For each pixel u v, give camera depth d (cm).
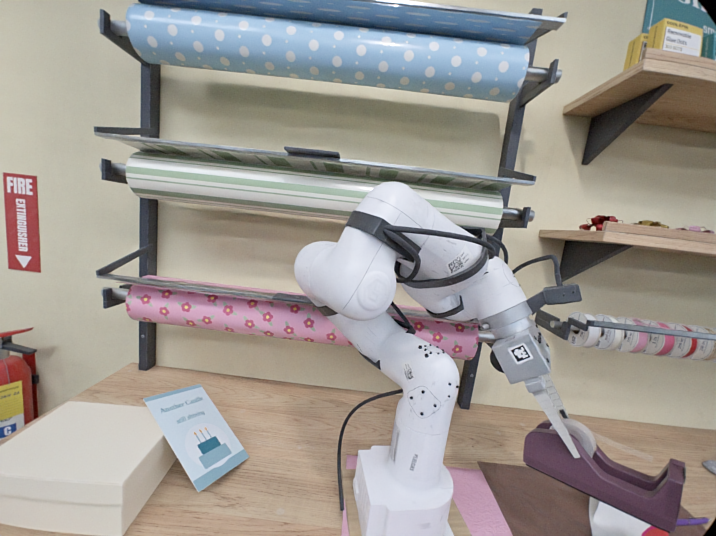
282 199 62.1
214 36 57.6
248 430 65.2
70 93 76.9
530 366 39.4
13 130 78.7
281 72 61.7
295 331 65.9
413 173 58.5
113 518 41.1
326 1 54.3
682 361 82.8
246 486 51.6
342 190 61.1
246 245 81.5
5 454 41.9
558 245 79.1
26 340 87.5
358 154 77.2
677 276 79.4
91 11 73.9
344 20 58.6
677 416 85.3
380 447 52.6
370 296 31.7
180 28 57.4
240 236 81.2
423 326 65.6
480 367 84.7
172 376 82.3
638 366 83.4
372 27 59.6
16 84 77.0
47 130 78.5
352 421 72.2
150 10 57.4
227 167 61.9
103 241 82.5
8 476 39.1
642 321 73.2
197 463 49.3
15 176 80.2
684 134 74.1
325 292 33.6
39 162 79.8
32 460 41.6
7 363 79.8
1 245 83.5
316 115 76.1
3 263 84.2
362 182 61.6
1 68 76.5
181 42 58.5
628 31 71.1
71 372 88.6
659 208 76.9
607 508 51.9
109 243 82.5
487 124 75.2
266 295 62.2
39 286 84.9
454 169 77.0
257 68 61.3
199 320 66.3
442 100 74.7
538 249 79.4
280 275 82.4
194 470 48.0
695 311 80.6
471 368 80.5
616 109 66.3
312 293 38.1
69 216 81.7
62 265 83.8
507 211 64.2
